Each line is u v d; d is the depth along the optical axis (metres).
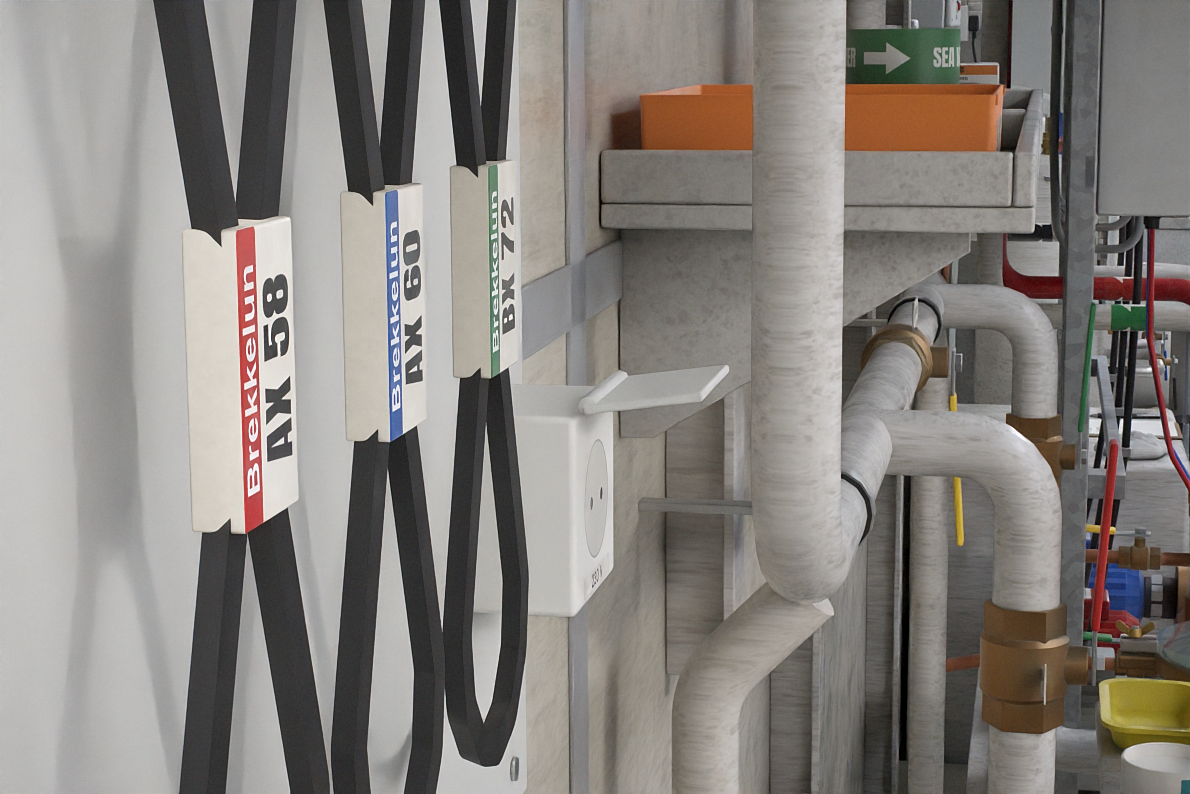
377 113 0.801
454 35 0.760
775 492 1.175
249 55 0.577
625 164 1.255
